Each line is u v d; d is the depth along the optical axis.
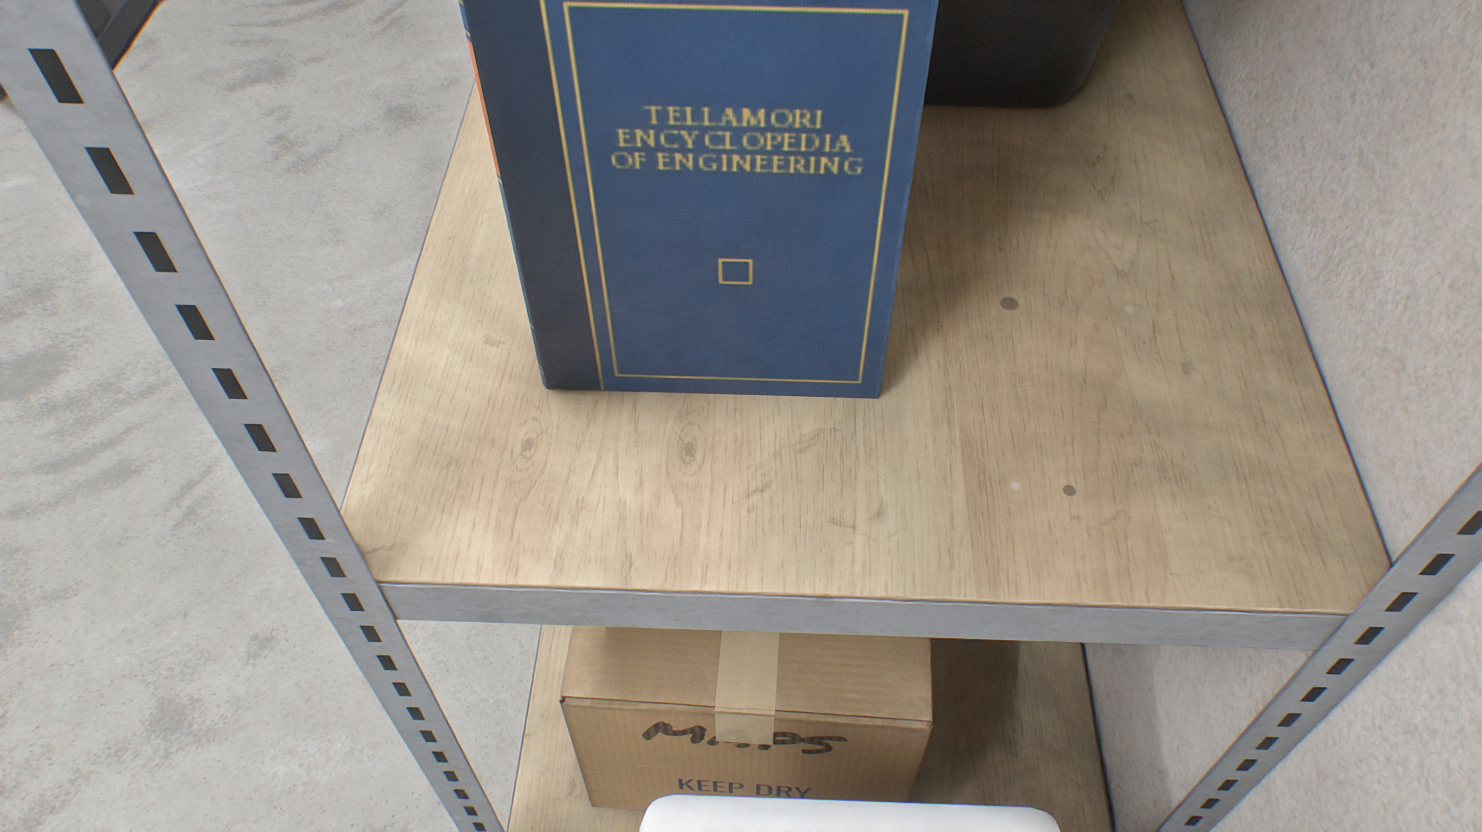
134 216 0.399
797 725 0.911
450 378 0.699
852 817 0.646
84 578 1.377
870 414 0.683
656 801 0.658
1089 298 0.745
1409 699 0.611
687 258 0.602
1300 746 0.733
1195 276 0.758
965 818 0.646
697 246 0.594
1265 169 0.811
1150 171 0.826
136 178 0.385
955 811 0.650
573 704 0.911
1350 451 0.681
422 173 1.856
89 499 1.449
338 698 1.280
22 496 1.452
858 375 0.673
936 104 0.867
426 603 0.624
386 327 1.640
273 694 1.283
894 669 0.924
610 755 0.992
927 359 0.711
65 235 1.760
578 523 0.633
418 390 0.693
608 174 0.558
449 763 0.809
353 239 1.756
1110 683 1.136
